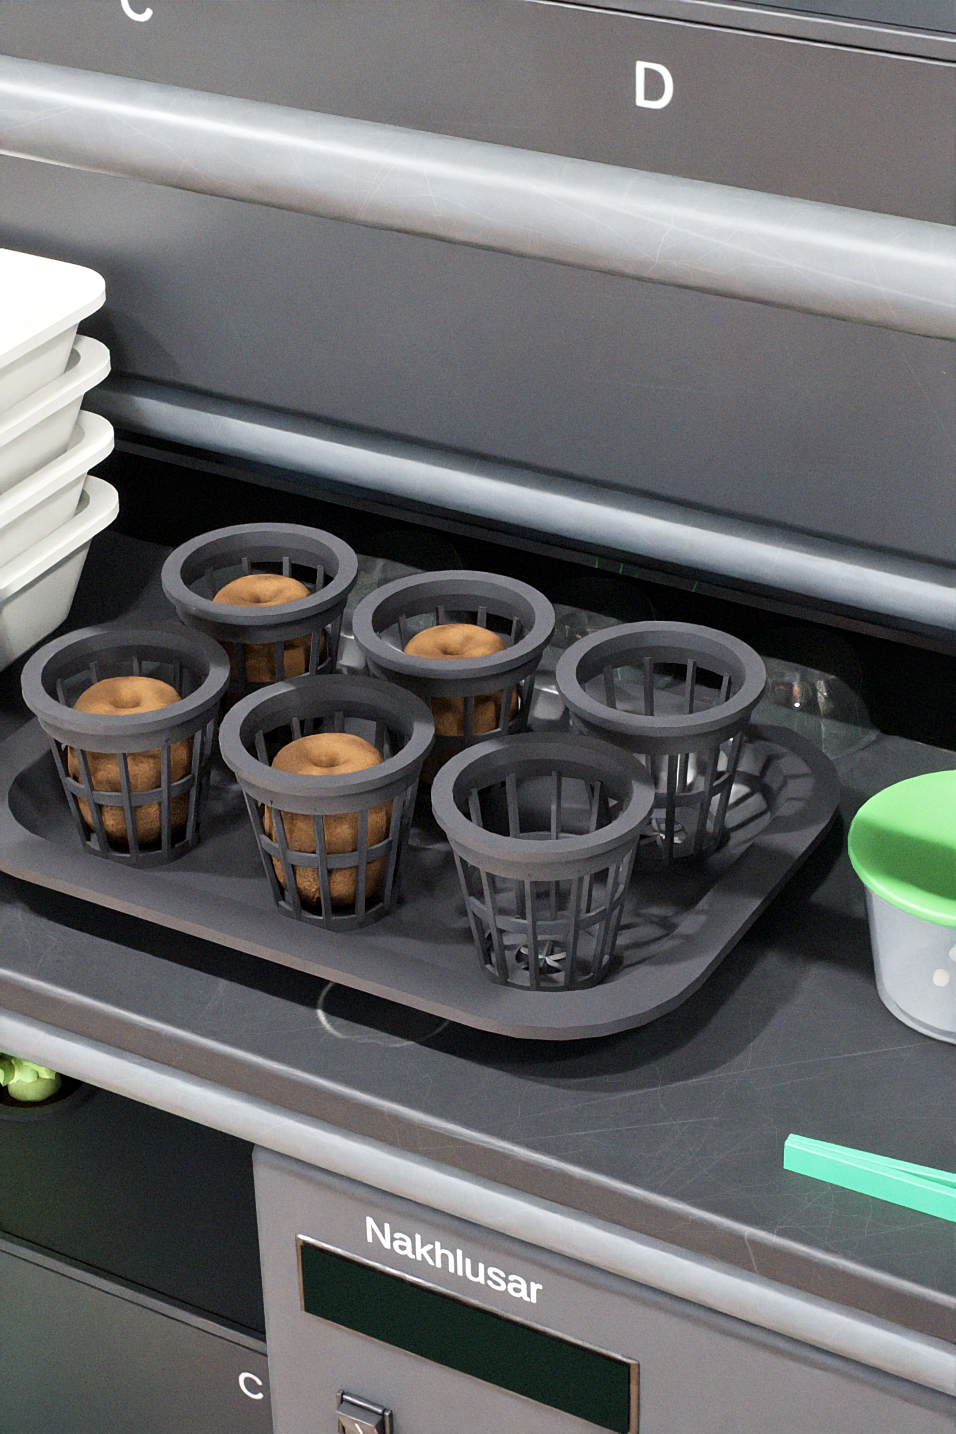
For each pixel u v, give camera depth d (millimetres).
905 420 809
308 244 883
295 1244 812
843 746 898
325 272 885
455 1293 787
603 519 882
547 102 819
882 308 579
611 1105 753
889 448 815
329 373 902
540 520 894
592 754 786
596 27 800
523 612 861
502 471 898
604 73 805
